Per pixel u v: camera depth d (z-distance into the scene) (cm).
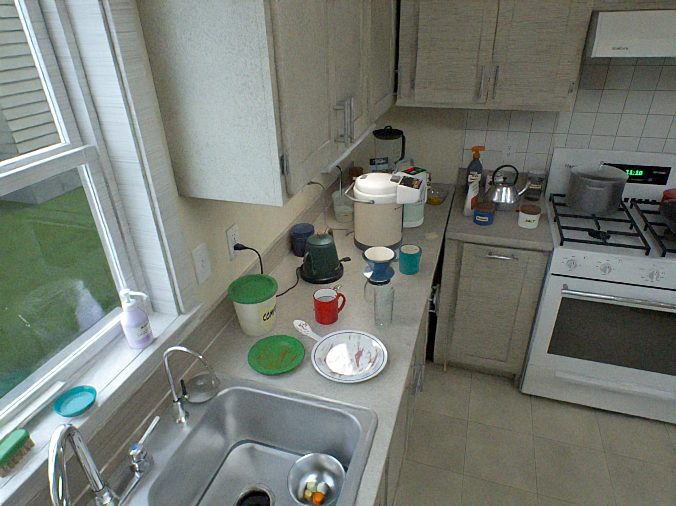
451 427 217.3
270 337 137.6
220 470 121.4
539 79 189.4
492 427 216.6
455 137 242.4
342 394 118.7
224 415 122.5
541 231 199.3
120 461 102.8
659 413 208.2
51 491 64.5
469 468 197.8
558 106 193.0
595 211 206.4
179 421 111.2
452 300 223.7
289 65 97.3
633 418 218.8
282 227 184.4
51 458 67.2
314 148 120.4
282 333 141.8
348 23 134.0
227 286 147.8
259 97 96.9
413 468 198.6
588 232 196.8
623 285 184.3
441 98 204.6
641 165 215.1
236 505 113.7
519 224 204.1
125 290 107.0
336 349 133.7
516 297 210.4
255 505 124.3
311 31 108.3
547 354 211.5
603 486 188.7
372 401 116.3
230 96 98.9
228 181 110.0
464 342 232.3
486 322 222.2
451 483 191.9
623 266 182.3
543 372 217.6
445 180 255.6
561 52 181.7
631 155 215.0
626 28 161.1
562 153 224.1
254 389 120.7
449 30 191.2
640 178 217.3
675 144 211.4
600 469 195.6
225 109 100.8
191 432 109.2
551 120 223.1
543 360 213.8
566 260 188.6
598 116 215.9
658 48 159.4
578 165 223.9
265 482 118.6
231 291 136.2
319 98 119.2
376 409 113.9
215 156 107.7
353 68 144.6
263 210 165.8
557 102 190.6
